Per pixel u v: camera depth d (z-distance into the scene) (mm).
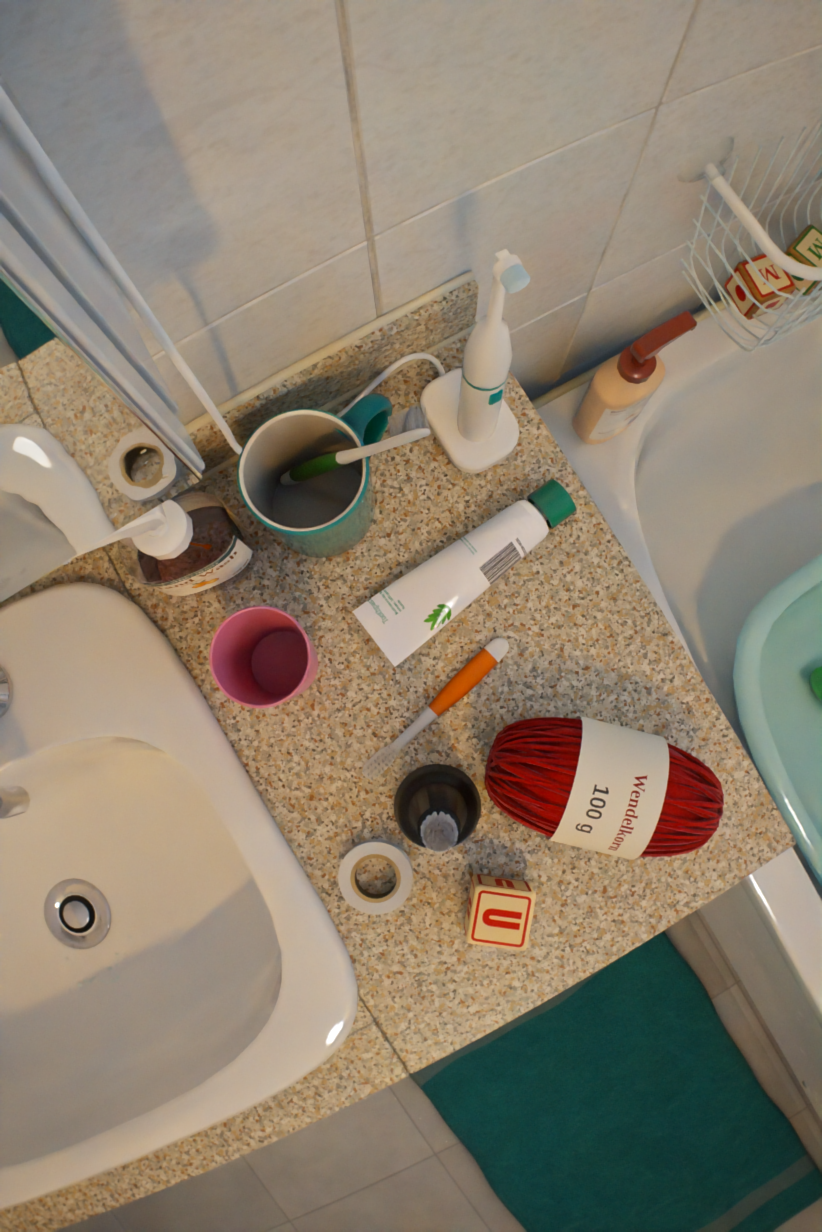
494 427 567
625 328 871
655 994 1345
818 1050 993
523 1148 1311
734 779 572
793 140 605
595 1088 1326
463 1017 552
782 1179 1296
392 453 599
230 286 419
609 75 405
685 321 706
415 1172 1312
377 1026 552
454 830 449
